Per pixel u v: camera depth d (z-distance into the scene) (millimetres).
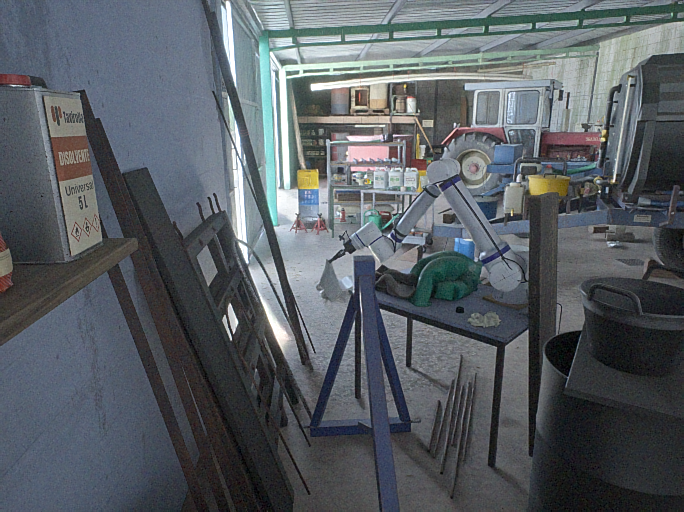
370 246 2723
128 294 1337
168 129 2078
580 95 12942
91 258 917
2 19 996
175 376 1490
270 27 7830
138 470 1660
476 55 11897
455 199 2401
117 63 1562
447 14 7766
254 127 6965
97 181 1390
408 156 11872
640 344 1501
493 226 4887
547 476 1724
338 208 7873
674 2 7546
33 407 1064
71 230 886
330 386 2515
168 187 2058
